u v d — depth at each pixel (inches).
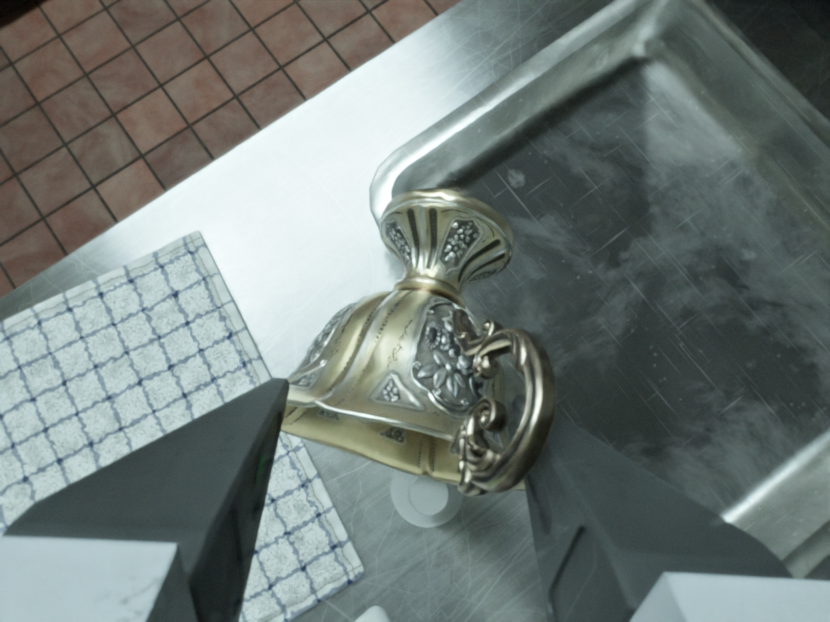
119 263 12.83
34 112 52.65
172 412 11.99
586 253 12.76
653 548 2.78
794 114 11.78
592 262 12.72
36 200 50.91
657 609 2.28
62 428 11.93
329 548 11.43
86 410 12.01
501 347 4.38
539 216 12.95
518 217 12.95
